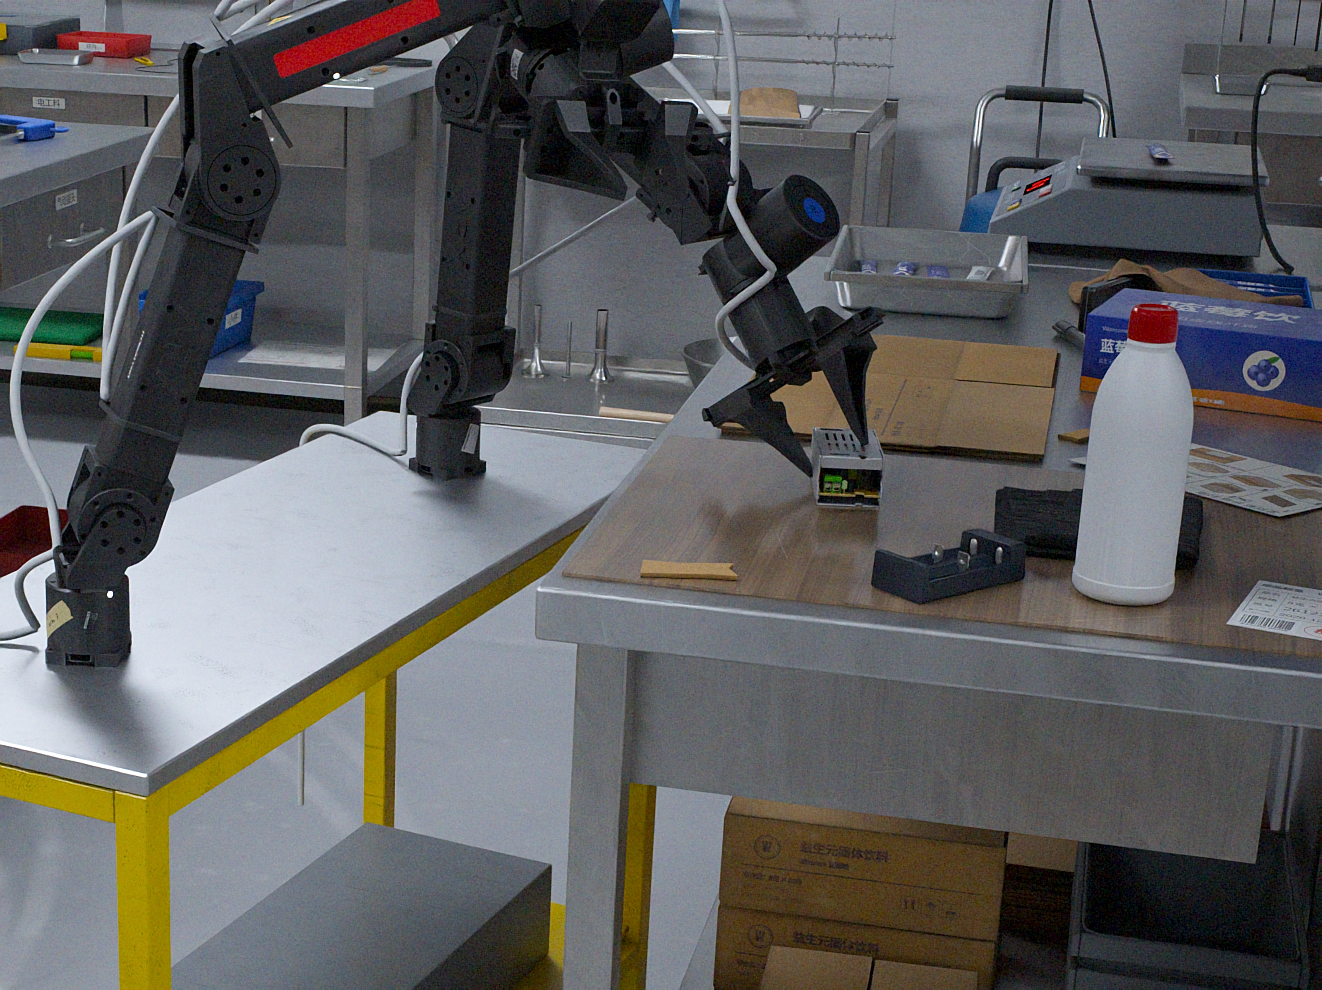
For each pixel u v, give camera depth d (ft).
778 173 16.444
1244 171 9.697
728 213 6.368
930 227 16.268
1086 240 9.834
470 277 7.065
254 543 6.650
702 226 6.378
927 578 5.427
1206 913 7.743
